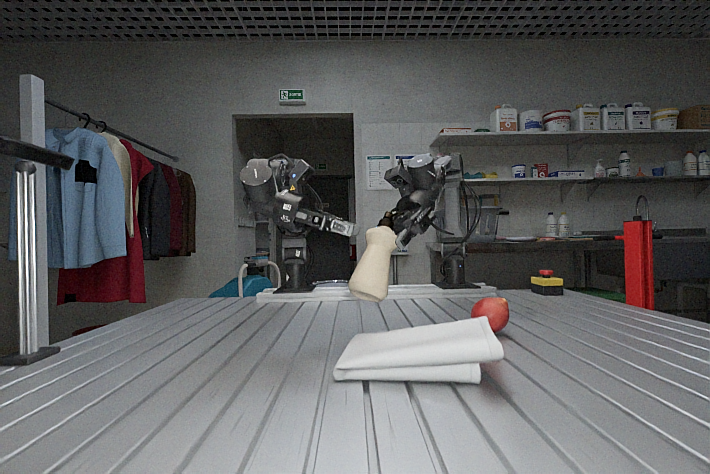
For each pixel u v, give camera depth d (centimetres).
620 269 241.8
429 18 277.8
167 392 41.5
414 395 39.9
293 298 98.8
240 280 216.7
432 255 268.2
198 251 270.8
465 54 278.6
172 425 34.0
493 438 30.5
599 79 282.0
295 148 542.7
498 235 278.6
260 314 83.5
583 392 38.9
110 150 165.2
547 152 280.3
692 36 281.0
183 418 35.3
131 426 34.0
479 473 26.1
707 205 284.4
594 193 281.4
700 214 284.1
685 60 284.5
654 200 283.0
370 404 39.1
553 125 257.5
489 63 279.2
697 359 48.3
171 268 270.0
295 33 274.2
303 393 40.3
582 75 281.6
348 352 47.6
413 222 60.9
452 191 101.6
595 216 281.3
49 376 47.4
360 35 272.9
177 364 50.8
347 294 99.0
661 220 283.0
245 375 46.1
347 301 97.8
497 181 256.7
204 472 27.0
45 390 42.9
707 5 242.5
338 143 544.9
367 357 43.2
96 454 29.6
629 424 32.2
